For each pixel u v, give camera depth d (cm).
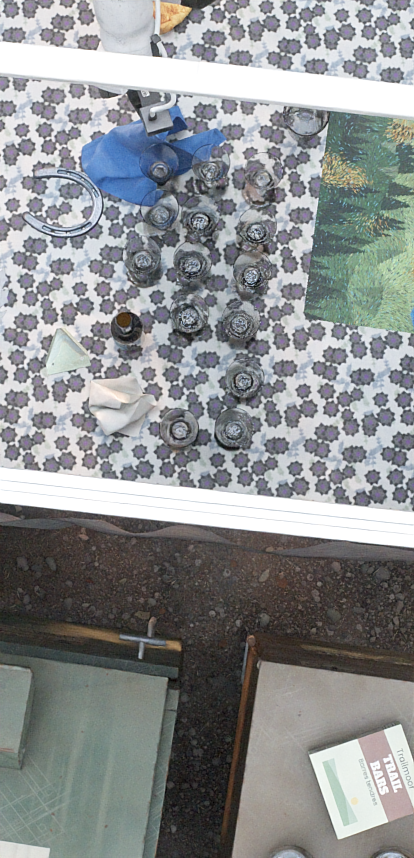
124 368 276.1
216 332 276.5
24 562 344.4
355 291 276.8
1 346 276.3
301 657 275.2
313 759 244.2
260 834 247.5
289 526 174.6
